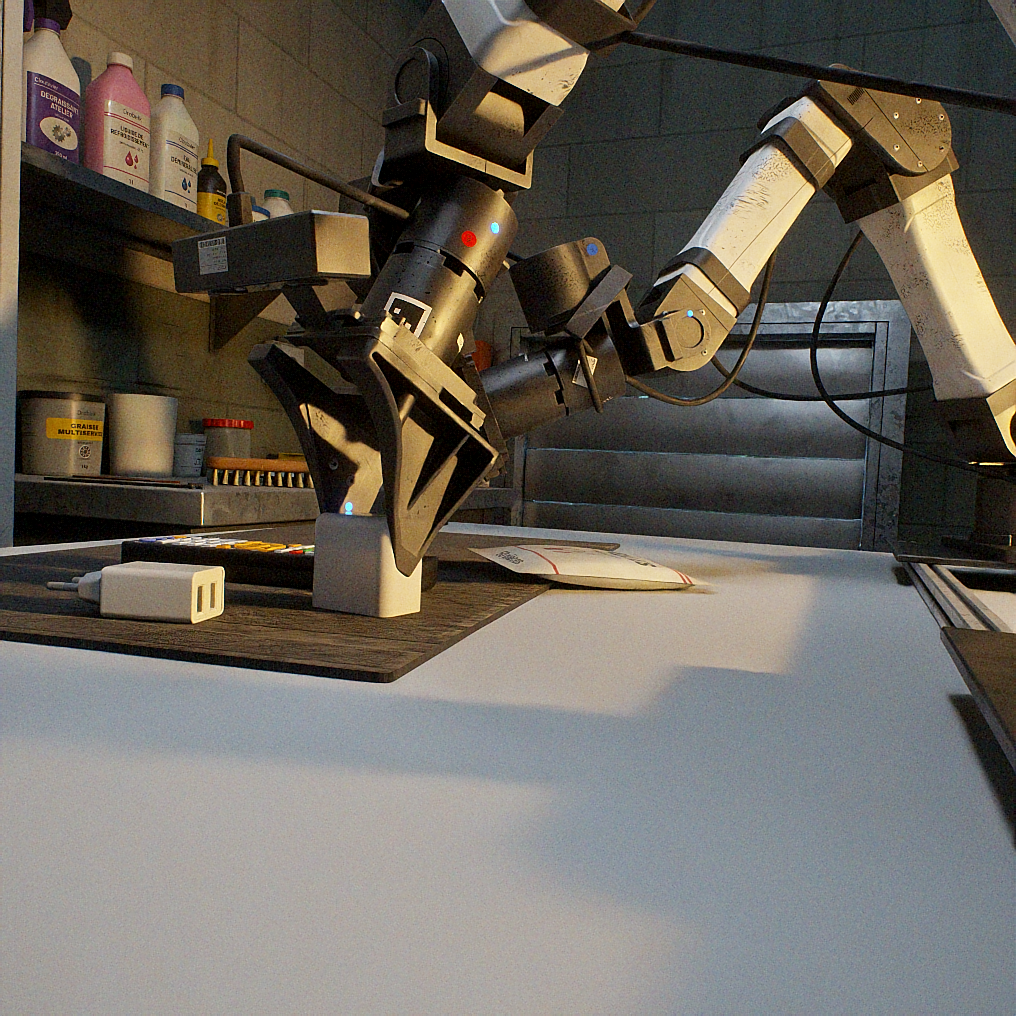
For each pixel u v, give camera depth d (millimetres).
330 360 447
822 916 168
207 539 590
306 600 492
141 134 1397
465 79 439
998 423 741
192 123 1508
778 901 173
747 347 763
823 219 2209
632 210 2382
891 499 2167
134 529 1065
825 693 347
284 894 167
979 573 881
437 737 268
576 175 2436
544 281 642
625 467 2494
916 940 160
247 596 496
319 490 480
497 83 463
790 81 2228
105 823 195
